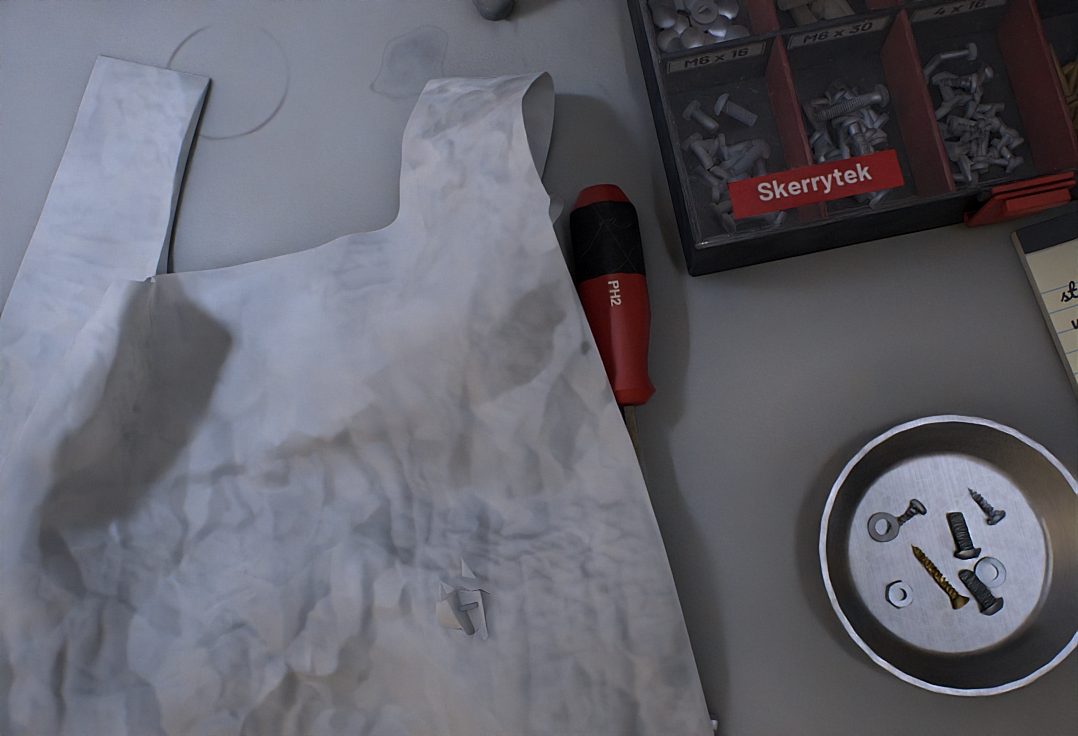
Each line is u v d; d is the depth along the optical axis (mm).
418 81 497
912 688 433
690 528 451
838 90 470
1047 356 456
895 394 457
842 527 431
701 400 461
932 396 456
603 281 442
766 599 443
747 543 448
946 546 430
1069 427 450
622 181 482
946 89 469
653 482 455
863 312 464
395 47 501
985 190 429
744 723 434
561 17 499
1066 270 456
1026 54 455
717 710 436
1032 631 419
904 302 464
